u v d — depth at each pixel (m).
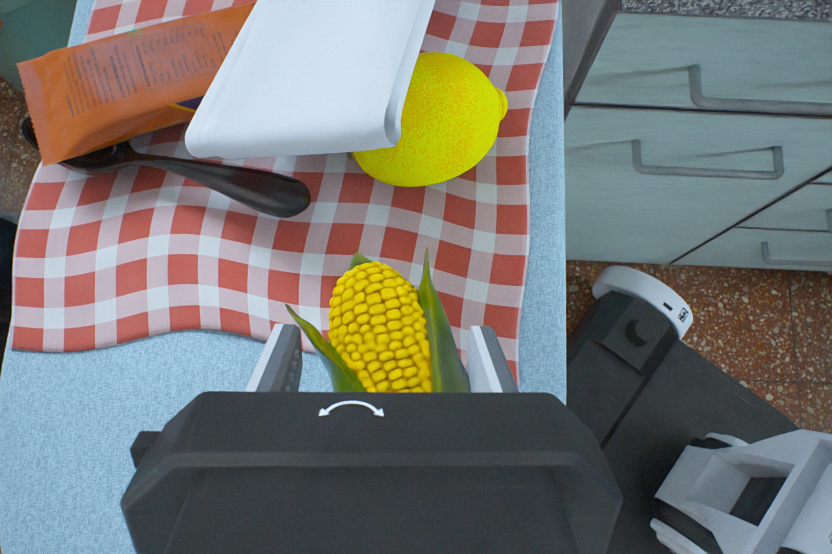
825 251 0.968
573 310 1.208
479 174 0.362
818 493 0.543
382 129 0.246
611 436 0.980
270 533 0.105
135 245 0.356
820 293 1.208
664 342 0.992
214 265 0.352
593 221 0.877
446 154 0.306
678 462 0.878
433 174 0.317
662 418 0.993
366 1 0.269
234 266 0.351
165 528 0.128
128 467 0.328
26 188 1.287
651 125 0.575
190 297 0.347
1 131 1.319
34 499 0.324
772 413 0.992
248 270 0.350
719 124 0.565
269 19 0.293
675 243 0.967
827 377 1.170
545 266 0.350
